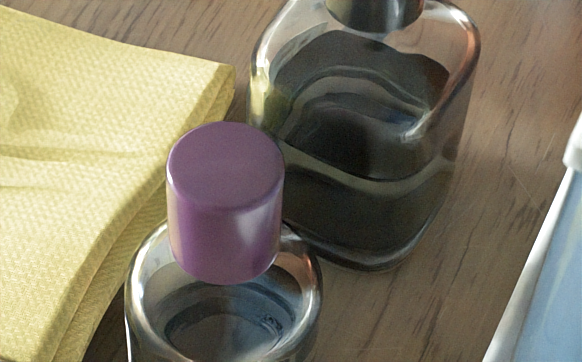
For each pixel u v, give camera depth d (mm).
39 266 406
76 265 405
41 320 396
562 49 494
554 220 344
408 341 421
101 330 421
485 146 467
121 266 410
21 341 393
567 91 482
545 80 485
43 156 446
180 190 322
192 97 456
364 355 418
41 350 391
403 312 427
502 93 481
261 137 332
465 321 426
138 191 426
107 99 460
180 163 327
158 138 446
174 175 324
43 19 486
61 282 402
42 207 423
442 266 438
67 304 397
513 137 469
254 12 502
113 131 450
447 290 432
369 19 369
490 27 500
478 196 454
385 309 428
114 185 430
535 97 480
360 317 426
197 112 452
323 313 426
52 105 461
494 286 434
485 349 420
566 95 481
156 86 461
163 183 440
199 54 489
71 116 457
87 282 401
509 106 478
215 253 332
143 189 427
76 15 500
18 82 467
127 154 442
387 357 418
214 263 335
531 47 494
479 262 439
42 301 399
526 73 487
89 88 465
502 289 433
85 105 460
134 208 419
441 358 418
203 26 497
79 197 426
